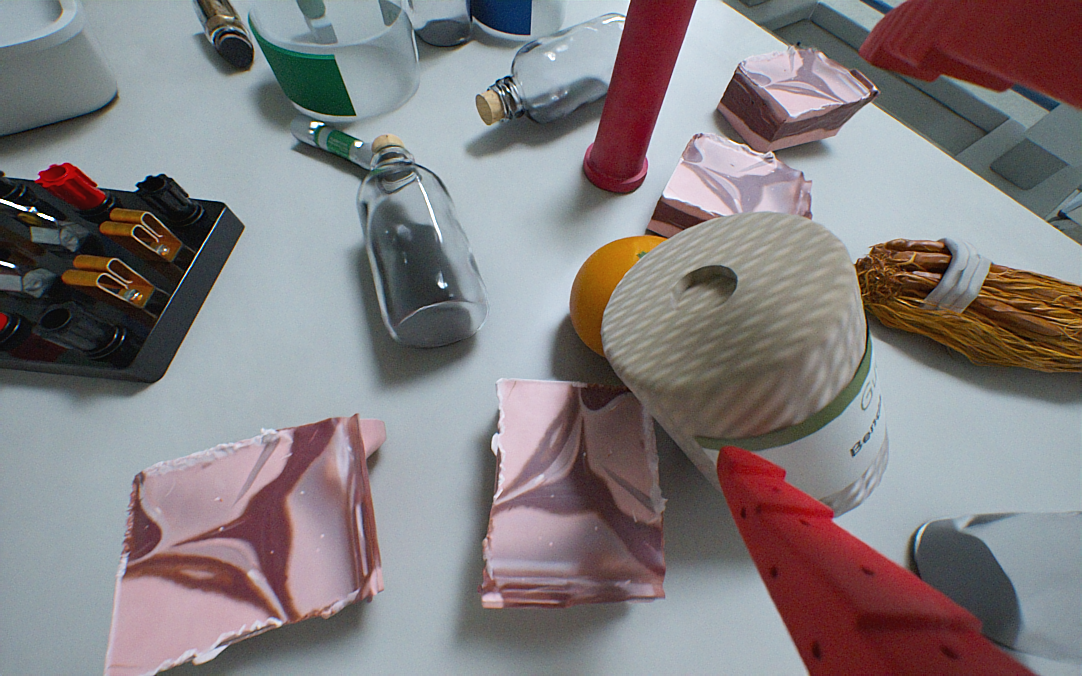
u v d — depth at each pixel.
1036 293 0.161
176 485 0.110
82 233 0.159
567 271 0.188
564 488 0.118
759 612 0.132
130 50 0.233
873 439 0.099
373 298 0.173
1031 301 0.163
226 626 0.097
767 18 1.467
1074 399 0.179
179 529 0.105
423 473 0.143
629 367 0.093
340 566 0.105
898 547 0.145
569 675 0.121
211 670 0.115
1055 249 0.221
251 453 0.115
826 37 1.561
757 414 0.081
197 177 0.195
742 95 0.232
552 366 0.165
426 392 0.156
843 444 0.092
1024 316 0.161
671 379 0.083
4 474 0.132
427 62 0.251
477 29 0.272
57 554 0.124
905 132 0.259
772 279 0.085
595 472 0.121
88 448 0.138
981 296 0.164
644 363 0.091
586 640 0.125
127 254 0.157
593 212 0.206
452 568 0.131
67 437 0.139
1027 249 0.219
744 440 0.088
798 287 0.080
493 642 0.123
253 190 0.194
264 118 0.217
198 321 0.162
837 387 0.081
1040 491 0.158
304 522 0.108
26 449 0.136
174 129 0.208
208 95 0.221
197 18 0.252
